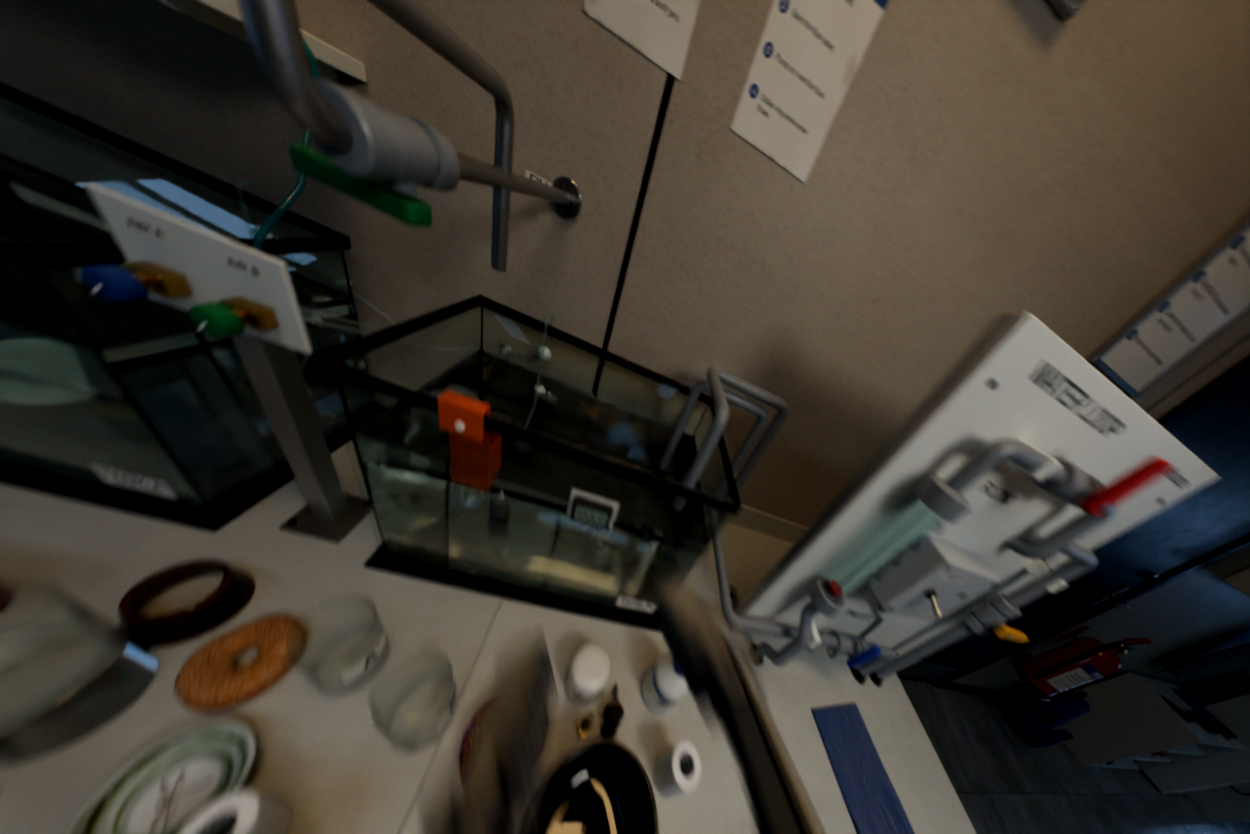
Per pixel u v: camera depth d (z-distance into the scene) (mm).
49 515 328
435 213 472
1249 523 981
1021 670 1525
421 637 401
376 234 484
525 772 56
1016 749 1702
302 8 352
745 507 848
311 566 402
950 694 1800
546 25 367
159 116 399
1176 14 367
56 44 360
